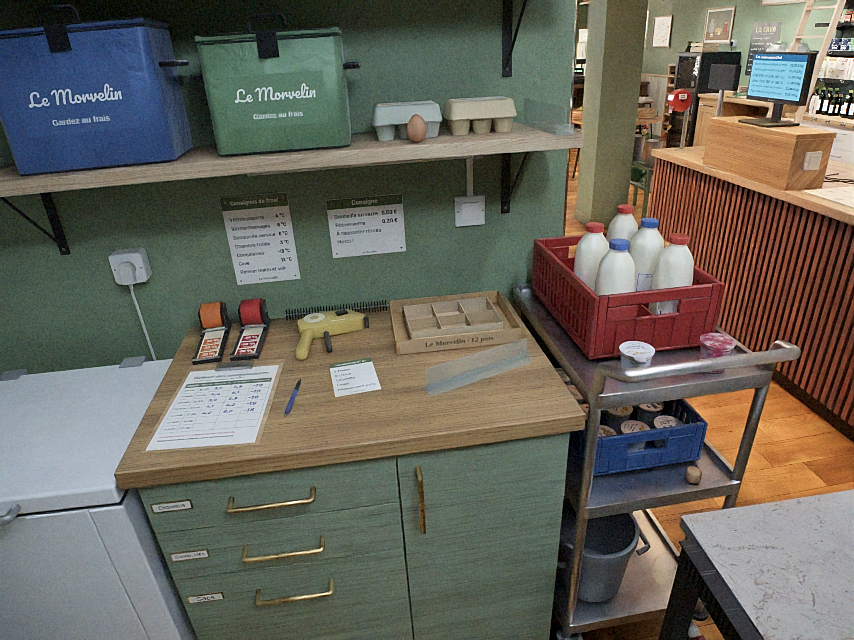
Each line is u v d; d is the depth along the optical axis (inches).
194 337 57.14
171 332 59.51
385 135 47.59
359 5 48.42
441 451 42.73
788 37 239.80
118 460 42.20
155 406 45.95
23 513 39.58
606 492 49.40
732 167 108.36
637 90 177.80
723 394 102.49
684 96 126.49
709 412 97.84
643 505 47.85
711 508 77.80
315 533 44.68
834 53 205.25
